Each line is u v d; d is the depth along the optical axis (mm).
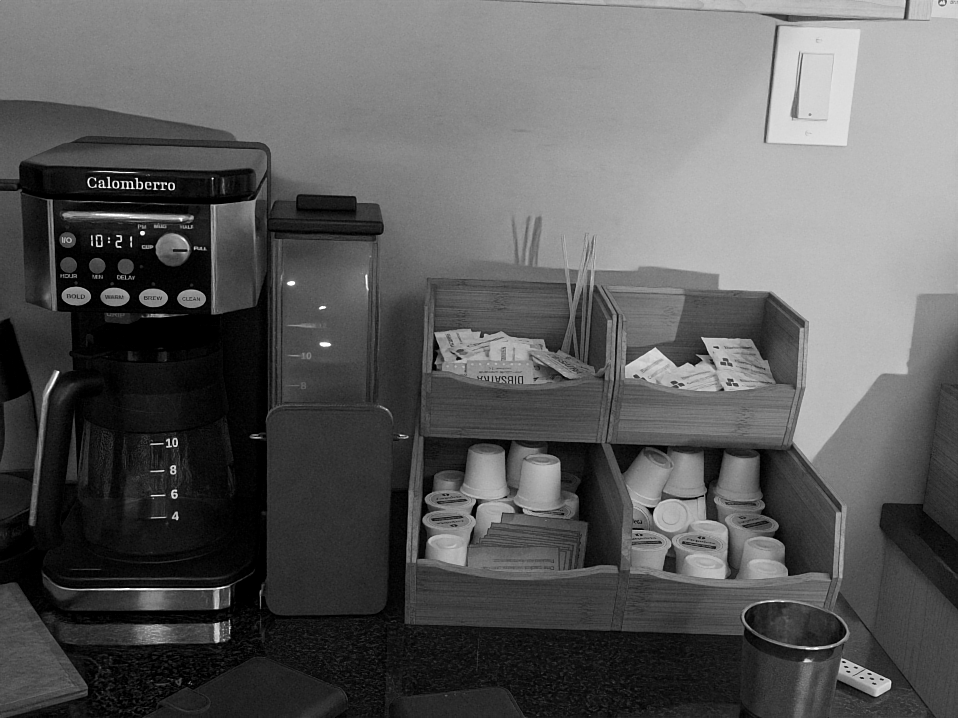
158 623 1062
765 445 1196
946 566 1259
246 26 1257
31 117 1269
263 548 1180
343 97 1280
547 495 1212
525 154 1305
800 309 1364
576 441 1193
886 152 1324
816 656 902
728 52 1288
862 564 1449
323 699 920
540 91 1289
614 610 1071
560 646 1055
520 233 1326
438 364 1231
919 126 1319
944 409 1358
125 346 1058
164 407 1068
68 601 1063
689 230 1335
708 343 1258
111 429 1072
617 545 1062
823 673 910
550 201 1319
